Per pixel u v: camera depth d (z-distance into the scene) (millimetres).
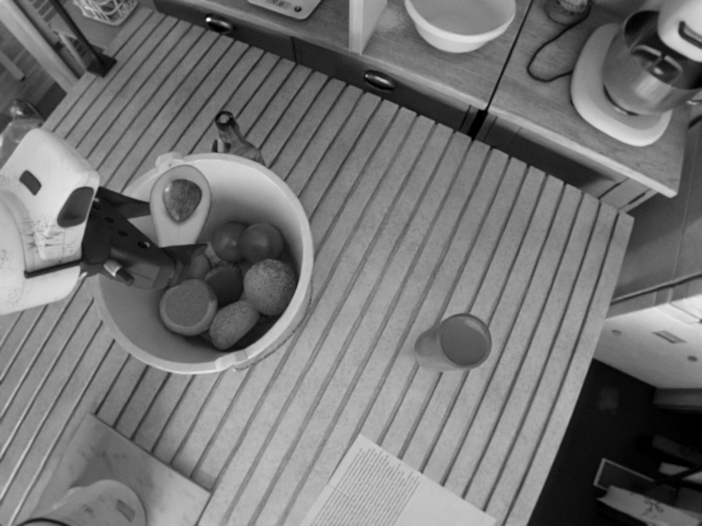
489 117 959
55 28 1280
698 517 1019
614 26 908
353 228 852
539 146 973
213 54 981
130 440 723
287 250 790
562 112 873
